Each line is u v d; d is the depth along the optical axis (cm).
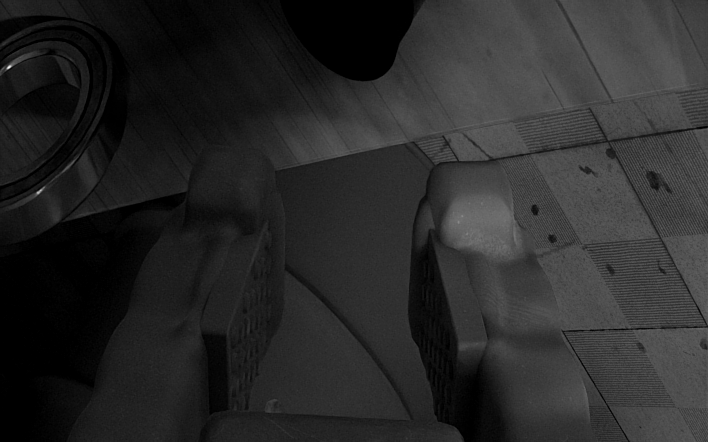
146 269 23.7
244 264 23.8
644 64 36.3
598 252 207.4
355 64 35.5
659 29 35.1
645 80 36.8
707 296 200.5
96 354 196.4
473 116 41.8
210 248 24.0
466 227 24.7
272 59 45.3
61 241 312.2
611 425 239.3
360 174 208.4
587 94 38.4
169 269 23.7
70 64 49.2
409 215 211.0
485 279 24.2
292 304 199.3
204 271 23.5
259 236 24.4
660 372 220.4
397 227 209.5
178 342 22.4
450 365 23.4
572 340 227.6
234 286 23.4
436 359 24.5
